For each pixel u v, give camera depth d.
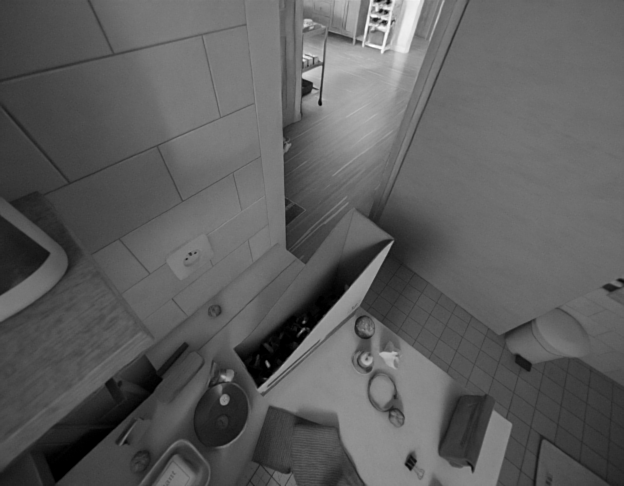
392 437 0.469
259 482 0.423
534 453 1.164
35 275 0.176
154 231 0.392
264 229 0.641
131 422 0.422
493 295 1.367
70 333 0.173
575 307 1.277
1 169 0.230
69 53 0.224
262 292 0.635
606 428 1.233
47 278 0.184
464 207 1.230
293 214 2.008
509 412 1.257
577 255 0.994
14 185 0.243
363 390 0.513
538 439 1.196
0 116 0.213
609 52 0.697
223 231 0.521
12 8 0.190
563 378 1.362
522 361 1.358
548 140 0.882
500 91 0.908
